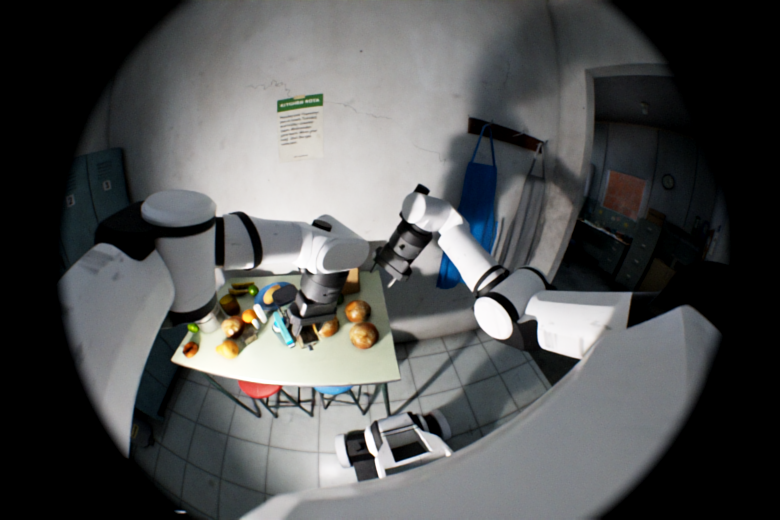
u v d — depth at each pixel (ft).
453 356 4.106
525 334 0.648
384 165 2.465
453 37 1.488
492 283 0.937
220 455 1.187
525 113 2.209
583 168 2.183
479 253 1.019
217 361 1.313
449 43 1.553
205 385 2.408
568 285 6.476
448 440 2.294
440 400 3.098
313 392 3.119
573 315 0.482
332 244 0.842
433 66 1.772
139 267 0.166
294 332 1.222
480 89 1.991
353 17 1.182
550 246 3.242
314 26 1.165
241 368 1.345
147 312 0.169
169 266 0.276
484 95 2.045
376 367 1.622
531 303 0.706
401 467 0.707
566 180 2.580
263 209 2.433
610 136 5.645
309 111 1.893
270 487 1.064
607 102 3.626
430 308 4.050
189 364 1.124
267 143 1.980
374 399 3.136
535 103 2.101
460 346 4.368
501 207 3.079
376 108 2.038
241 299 2.287
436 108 2.126
